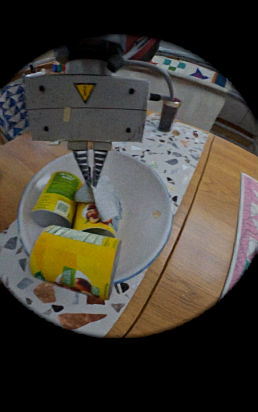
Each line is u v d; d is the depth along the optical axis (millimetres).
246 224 345
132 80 128
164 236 229
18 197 370
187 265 284
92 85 126
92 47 102
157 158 504
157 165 480
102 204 221
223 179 459
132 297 244
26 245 205
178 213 366
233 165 515
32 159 472
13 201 361
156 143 566
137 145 549
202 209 377
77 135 150
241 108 2164
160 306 234
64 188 251
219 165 507
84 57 116
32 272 145
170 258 294
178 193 407
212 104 1262
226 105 2328
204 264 285
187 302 237
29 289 234
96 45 100
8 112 656
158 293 249
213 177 462
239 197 411
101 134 153
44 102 128
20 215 237
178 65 1177
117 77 125
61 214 220
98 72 125
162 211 272
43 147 517
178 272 275
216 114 1301
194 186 430
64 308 222
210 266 281
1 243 285
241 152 585
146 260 205
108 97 134
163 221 255
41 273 141
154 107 1673
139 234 267
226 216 365
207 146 585
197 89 1249
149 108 1719
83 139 154
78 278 134
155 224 263
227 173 481
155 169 467
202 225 346
